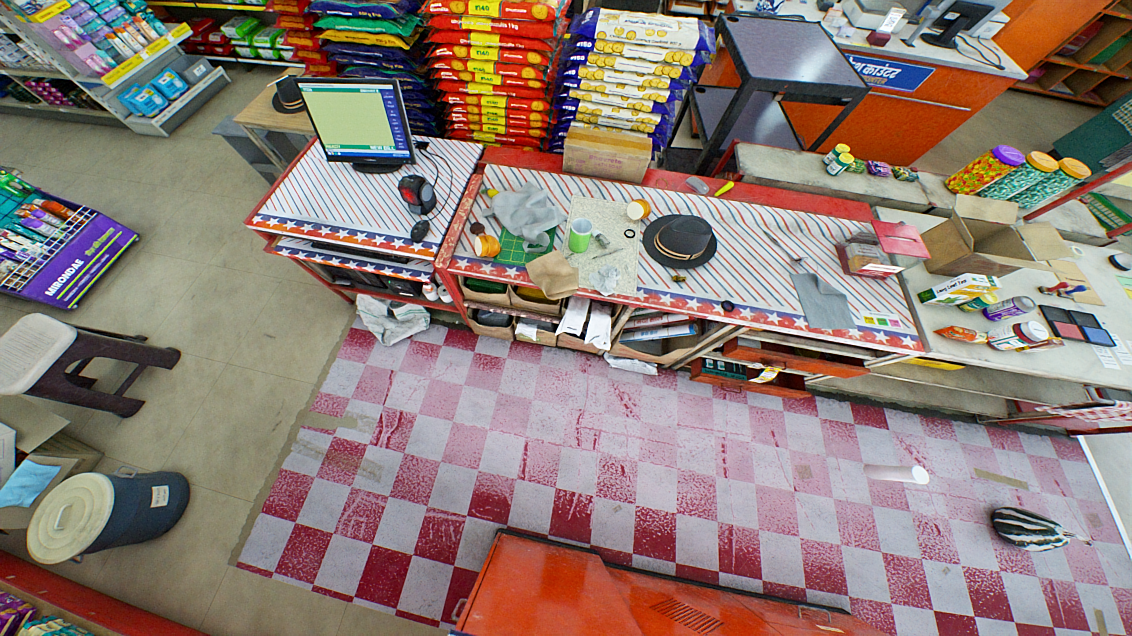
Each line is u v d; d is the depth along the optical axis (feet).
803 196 4.529
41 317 4.465
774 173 4.652
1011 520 4.459
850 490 4.943
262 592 4.239
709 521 4.745
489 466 5.064
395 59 4.105
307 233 3.991
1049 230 3.479
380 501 4.805
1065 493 4.881
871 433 5.354
